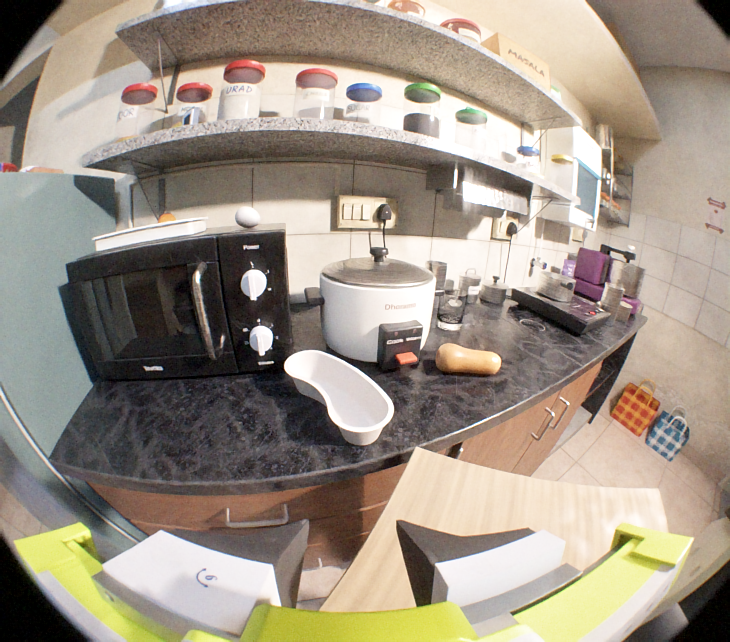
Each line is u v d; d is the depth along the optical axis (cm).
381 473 34.3
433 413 36.6
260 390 38.3
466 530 17.4
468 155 51.4
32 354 12.8
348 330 44.0
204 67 37.2
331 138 44.0
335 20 31.8
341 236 74.1
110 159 23.9
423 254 86.9
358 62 52.8
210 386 36.8
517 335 63.8
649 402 94.2
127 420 23.9
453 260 92.6
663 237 92.5
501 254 101.1
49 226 16.7
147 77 29.4
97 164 22.6
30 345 12.6
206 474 21.5
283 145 46.9
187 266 30.3
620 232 126.8
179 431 26.2
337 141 46.4
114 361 28.5
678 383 83.6
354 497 35.1
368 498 36.9
